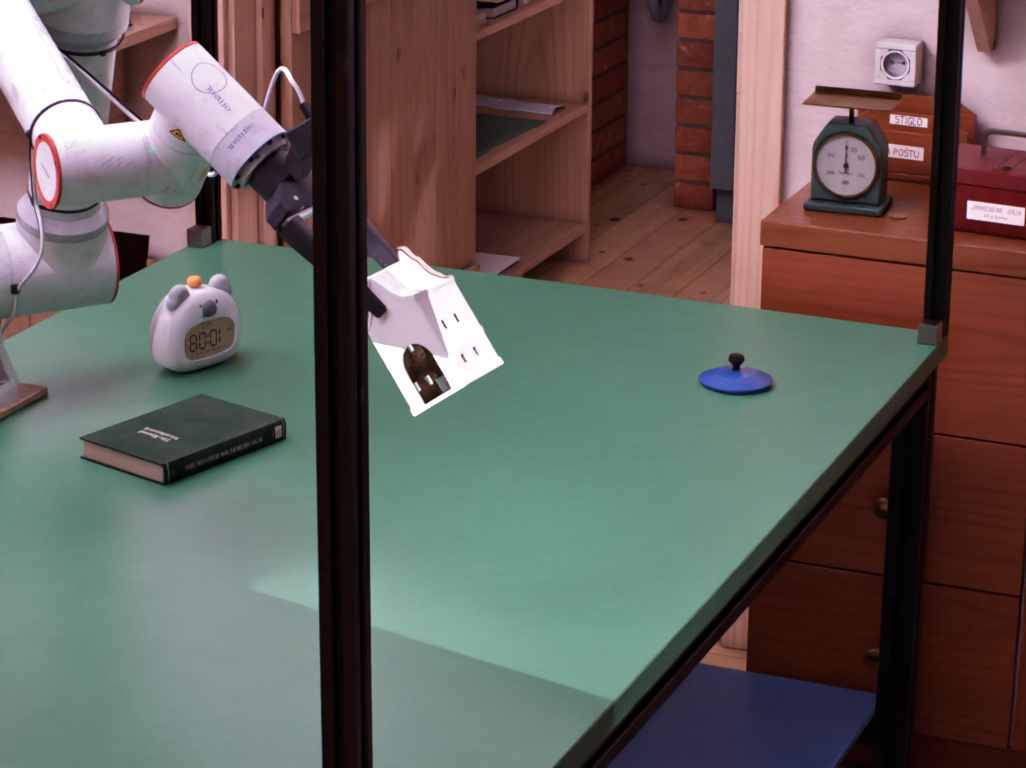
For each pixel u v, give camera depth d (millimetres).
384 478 3181
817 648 4110
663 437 3322
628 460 3246
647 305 3829
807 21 4277
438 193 5563
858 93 4005
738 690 3919
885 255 3883
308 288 3890
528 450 3275
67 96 2886
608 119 7552
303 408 3408
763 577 3074
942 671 4042
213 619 2794
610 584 2892
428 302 2741
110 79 3258
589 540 3008
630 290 6586
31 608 2812
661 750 3736
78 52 3193
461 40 5580
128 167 2842
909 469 3751
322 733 2084
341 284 1963
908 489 3761
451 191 5630
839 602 4074
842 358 3616
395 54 5264
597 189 7473
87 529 3020
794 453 3273
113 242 3398
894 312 3908
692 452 3273
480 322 3747
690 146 7244
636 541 3007
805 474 3207
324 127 1932
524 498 3126
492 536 3016
